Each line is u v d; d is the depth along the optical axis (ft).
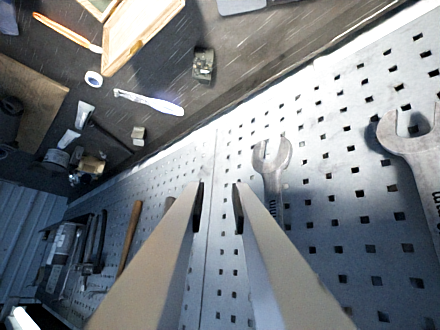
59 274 4.134
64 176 4.609
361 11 1.371
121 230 2.819
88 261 3.007
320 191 1.172
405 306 0.807
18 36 1.814
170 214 0.209
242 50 1.776
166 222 0.192
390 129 0.876
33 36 1.804
